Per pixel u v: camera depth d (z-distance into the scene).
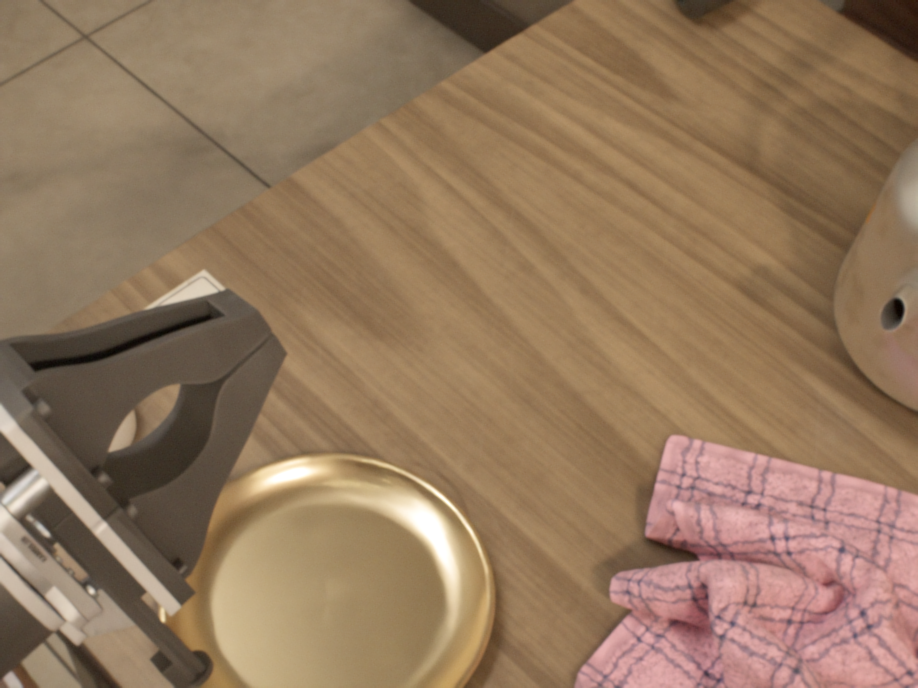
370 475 0.782
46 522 0.401
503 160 0.940
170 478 0.413
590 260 0.890
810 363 0.847
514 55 1.003
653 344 0.852
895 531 0.772
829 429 0.819
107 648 0.723
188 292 0.864
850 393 0.835
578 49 1.009
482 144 0.948
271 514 0.772
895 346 0.793
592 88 0.985
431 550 0.762
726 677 0.682
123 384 0.390
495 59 0.999
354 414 0.815
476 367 0.838
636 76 0.994
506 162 0.939
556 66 0.997
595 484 0.792
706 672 0.720
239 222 0.900
